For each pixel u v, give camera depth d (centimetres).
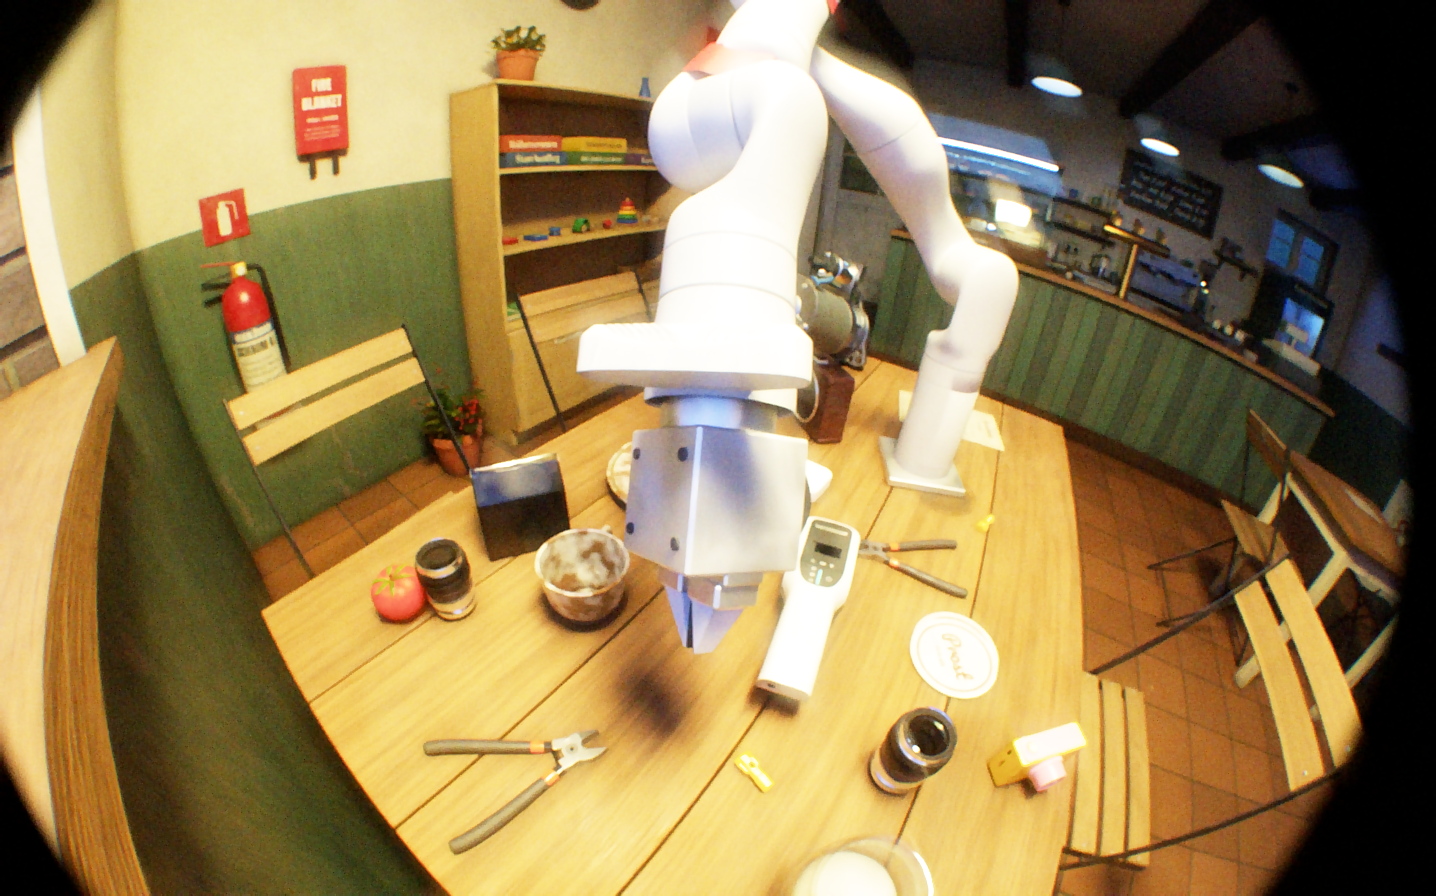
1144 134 263.5
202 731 18.3
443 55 128.0
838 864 23.4
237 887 10.1
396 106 125.3
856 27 321.3
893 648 43.4
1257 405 156.4
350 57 103.3
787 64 20.8
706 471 19.9
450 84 136.4
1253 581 44.2
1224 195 232.9
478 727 34.7
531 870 25.5
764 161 20.7
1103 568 152.7
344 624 41.0
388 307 157.6
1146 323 191.6
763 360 16.3
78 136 23.0
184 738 15.4
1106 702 62.3
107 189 43.1
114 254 45.9
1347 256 149.0
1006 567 52.8
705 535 19.9
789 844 28.1
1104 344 213.0
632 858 27.1
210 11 59.7
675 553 20.5
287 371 133.0
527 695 37.9
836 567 45.1
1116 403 220.0
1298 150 126.9
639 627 45.1
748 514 21.0
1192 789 70.7
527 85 132.7
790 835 28.7
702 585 21.8
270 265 115.0
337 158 116.7
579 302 121.2
